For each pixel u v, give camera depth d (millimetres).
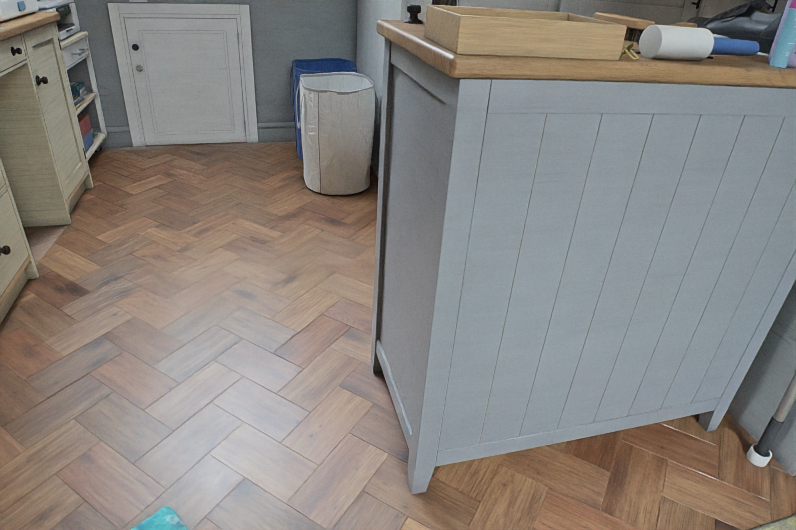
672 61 748
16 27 1610
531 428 1082
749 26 992
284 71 2887
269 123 3007
